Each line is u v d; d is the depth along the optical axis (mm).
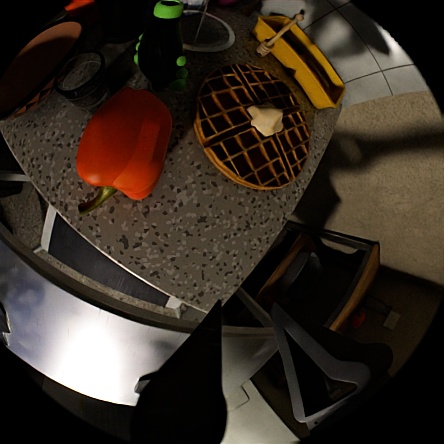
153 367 207
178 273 180
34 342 110
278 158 187
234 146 173
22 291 116
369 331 444
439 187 112
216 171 181
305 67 165
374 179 345
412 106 98
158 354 207
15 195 586
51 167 118
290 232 1368
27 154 100
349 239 713
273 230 217
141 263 165
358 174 393
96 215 144
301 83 203
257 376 452
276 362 646
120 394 183
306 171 229
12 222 584
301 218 991
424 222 210
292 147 194
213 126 157
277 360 676
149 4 97
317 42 168
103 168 83
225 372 269
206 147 161
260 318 413
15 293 107
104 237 149
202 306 195
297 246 989
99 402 521
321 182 583
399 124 162
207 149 161
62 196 127
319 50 176
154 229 166
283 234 1343
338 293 805
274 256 1339
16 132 85
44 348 120
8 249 107
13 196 577
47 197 120
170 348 213
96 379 163
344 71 185
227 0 128
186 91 158
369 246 538
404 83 79
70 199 131
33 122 96
